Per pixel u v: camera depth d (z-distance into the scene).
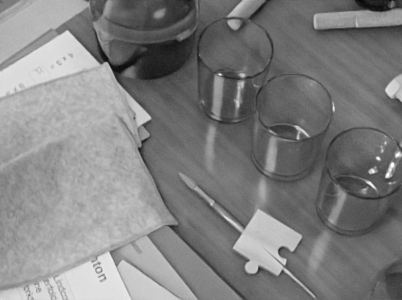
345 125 0.986
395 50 1.041
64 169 0.911
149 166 0.949
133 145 0.944
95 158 0.924
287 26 1.052
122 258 0.869
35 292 0.844
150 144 0.963
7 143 0.931
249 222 0.921
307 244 0.912
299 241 0.913
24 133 0.946
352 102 1.002
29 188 0.864
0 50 1.325
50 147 0.911
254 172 0.951
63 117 0.963
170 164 0.951
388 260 0.907
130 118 0.963
